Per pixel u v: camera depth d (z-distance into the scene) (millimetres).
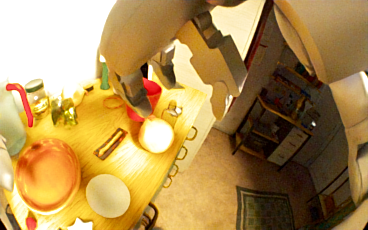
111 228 108
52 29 186
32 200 53
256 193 1074
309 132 1064
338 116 1092
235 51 76
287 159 1325
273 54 1294
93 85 385
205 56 70
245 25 527
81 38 314
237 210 876
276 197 1031
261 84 1508
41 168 109
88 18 293
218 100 94
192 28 60
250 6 469
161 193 899
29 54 144
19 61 116
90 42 362
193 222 731
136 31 51
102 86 408
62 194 105
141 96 142
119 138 262
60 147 164
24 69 143
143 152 262
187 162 1055
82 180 151
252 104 1618
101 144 234
